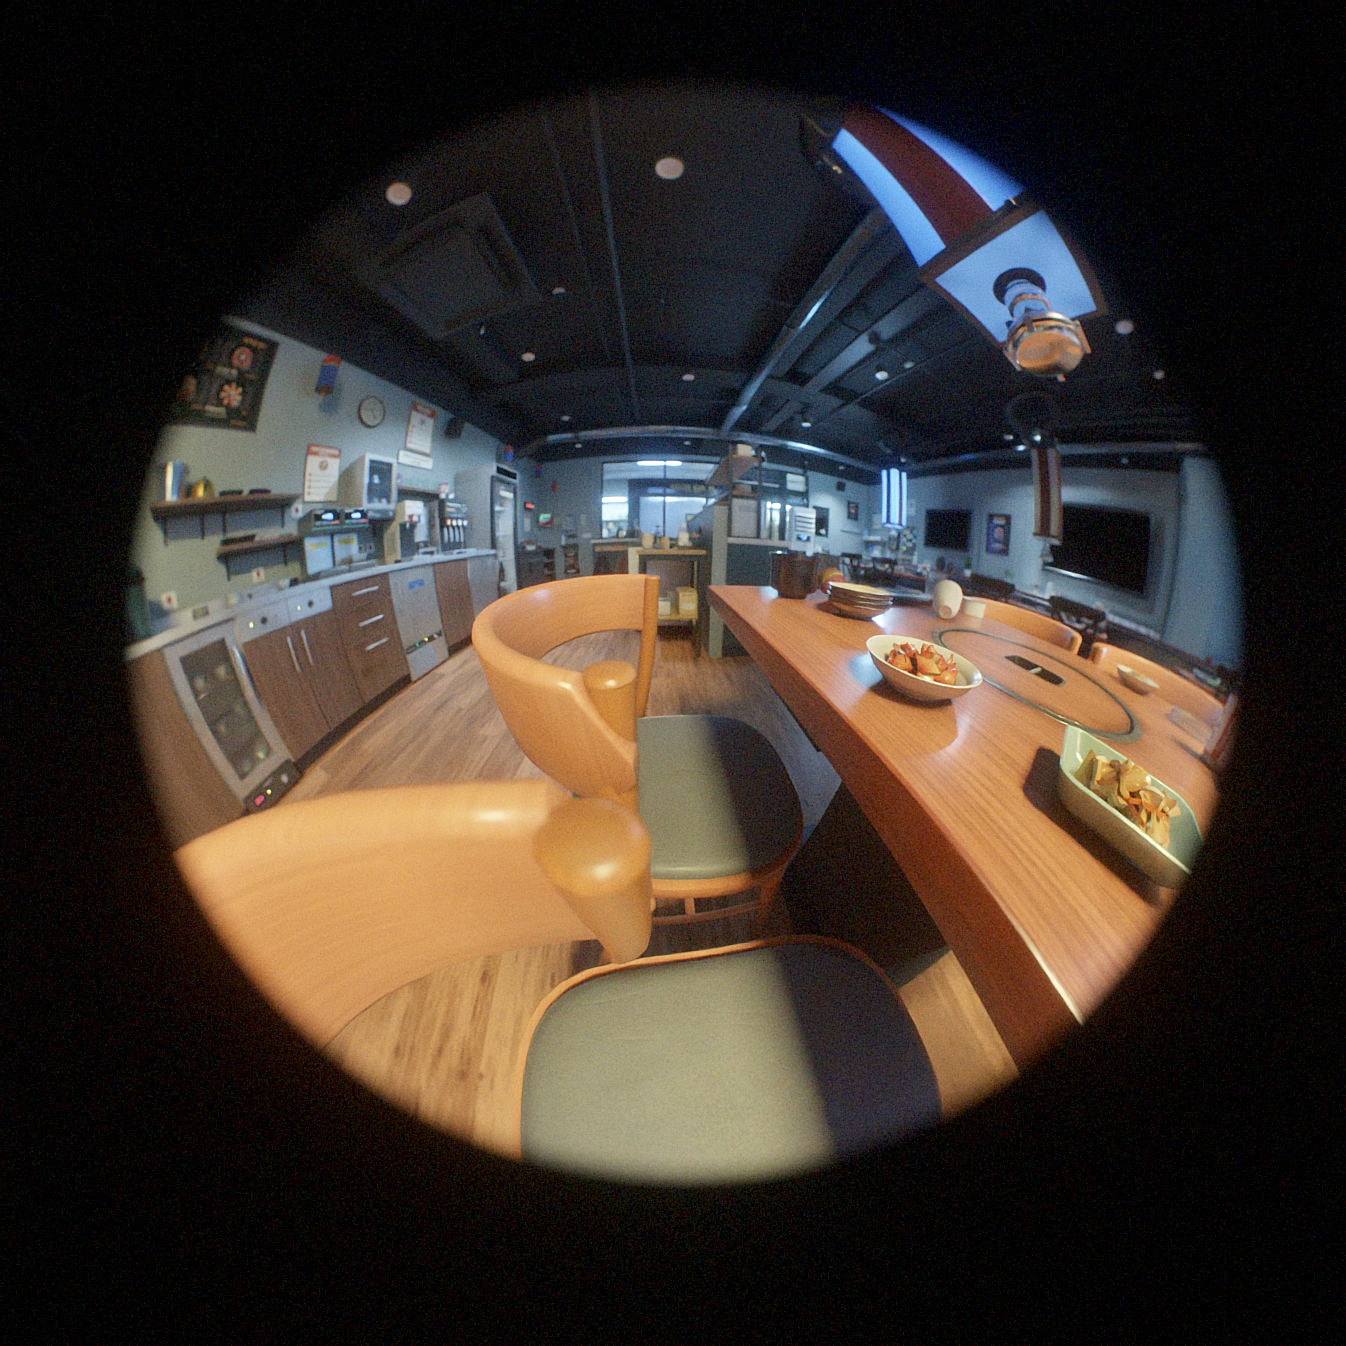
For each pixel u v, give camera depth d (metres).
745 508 1.757
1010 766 0.071
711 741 0.525
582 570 5.149
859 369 1.760
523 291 0.582
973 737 0.105
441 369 1.215
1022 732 0.089
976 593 1.487
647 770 0.444
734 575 1.869
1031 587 1.636
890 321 0.763
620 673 0.135
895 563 2.437
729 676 1.766
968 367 0.847
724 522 1.745
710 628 1.978
